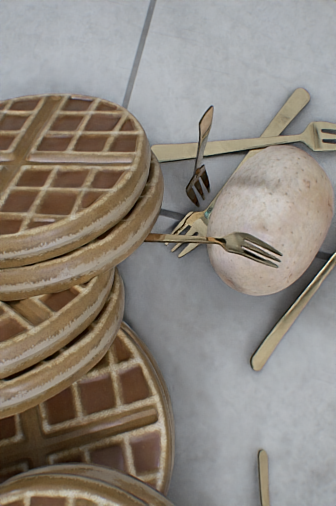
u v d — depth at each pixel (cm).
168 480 59.4
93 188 57.9
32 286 55.9
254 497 63.1
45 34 73.2
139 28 73.0
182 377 65.5
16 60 72.7
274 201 60.8
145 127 70.7
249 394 65.0
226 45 72.3
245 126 70.5
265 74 71.6
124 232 57.6
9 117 66.9
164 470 59.0
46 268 55.7
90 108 66.0
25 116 66.7
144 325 66.6
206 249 68.0
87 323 56.2
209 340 66.1
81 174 59.5
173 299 67.0
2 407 53.4
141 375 60.8
